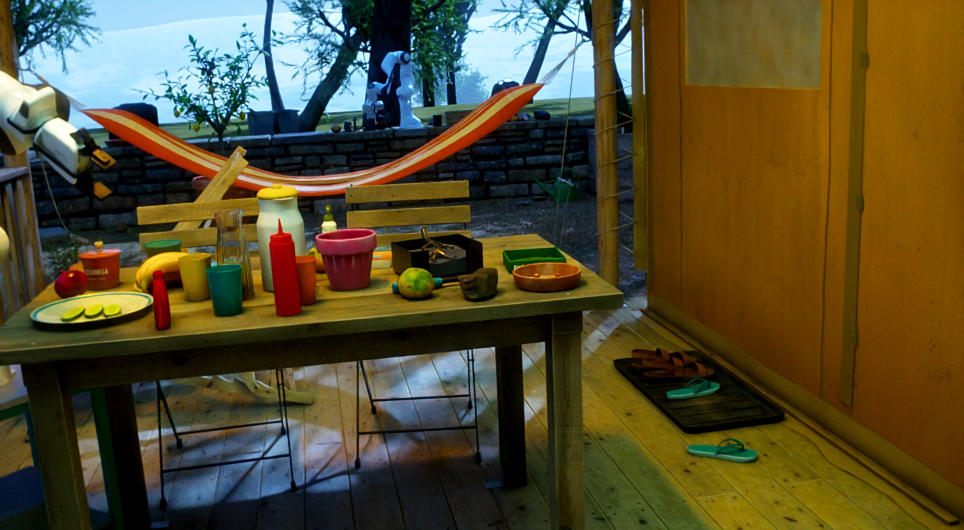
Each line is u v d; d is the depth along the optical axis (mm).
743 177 3420
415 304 1932
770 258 3261
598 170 4503
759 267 3352
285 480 2810
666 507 2521
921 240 2413
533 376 3653
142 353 1845
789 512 2451
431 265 2139
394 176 4125
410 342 1948
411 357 3972
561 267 2102
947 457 2374
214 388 3344
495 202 8369
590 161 8547
